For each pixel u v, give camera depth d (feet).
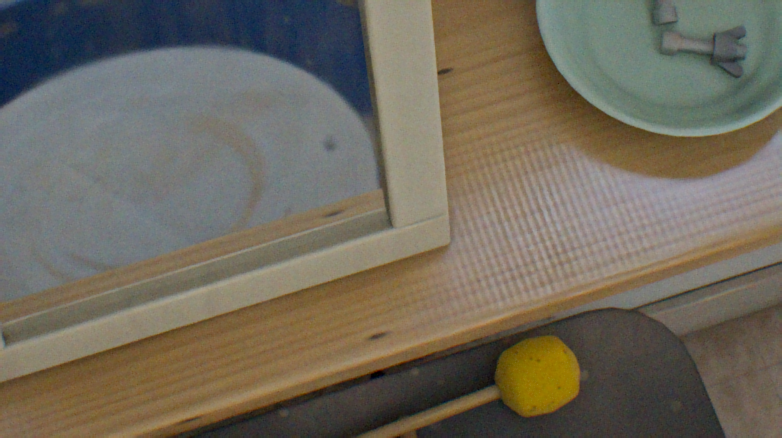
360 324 2.301
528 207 2.369
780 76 2.388
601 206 2.368
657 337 3.689
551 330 3.699
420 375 3.661
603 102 2.351
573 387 3.540
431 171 2.198
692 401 3.628
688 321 4.870
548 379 3.517
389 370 4.549
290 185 2.168
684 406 3.623
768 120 2.420
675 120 2.367
